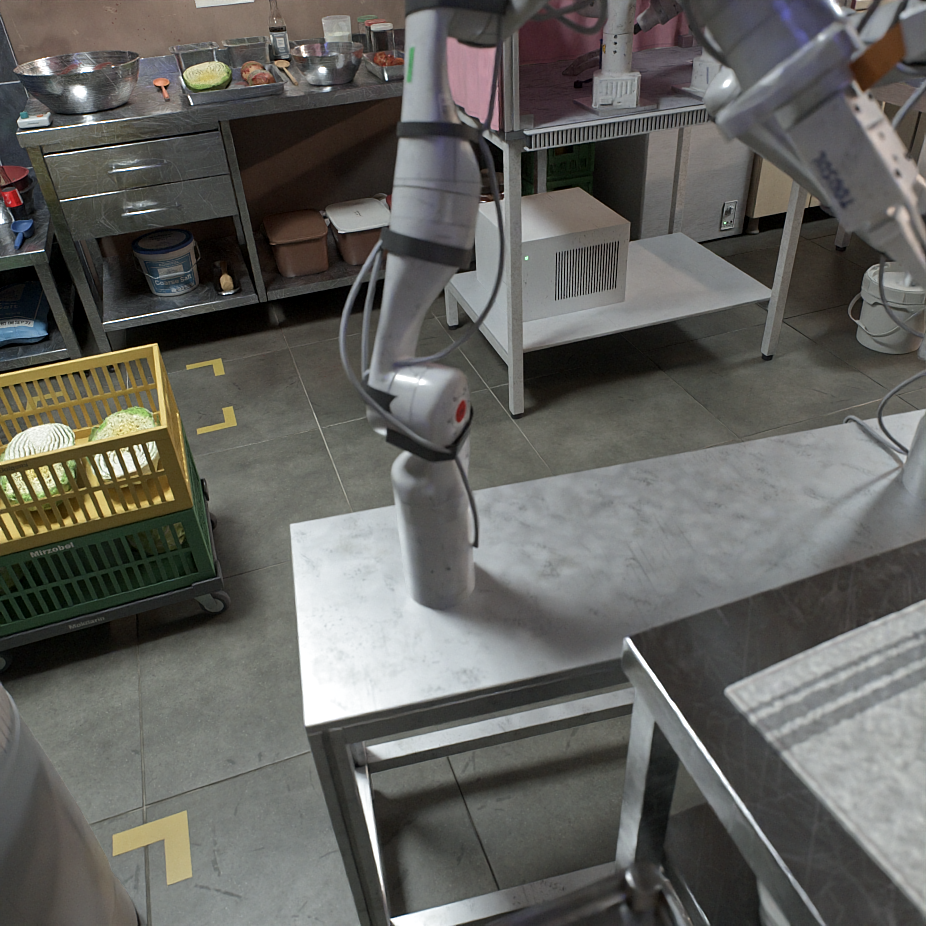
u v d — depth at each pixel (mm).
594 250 2642
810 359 2868
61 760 1714
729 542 1117
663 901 606
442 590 1027
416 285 853
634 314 2713
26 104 2834
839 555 1086
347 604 1060
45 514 1691
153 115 2614
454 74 2329
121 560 1818
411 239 827
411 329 894
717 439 2513
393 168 3694
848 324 3058
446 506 949
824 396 2674
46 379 1926
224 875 1499
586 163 3521
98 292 3555
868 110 548
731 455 1275
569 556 1111
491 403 2745
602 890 609
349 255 3213
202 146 2726
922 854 600
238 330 3279
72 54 2830
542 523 1169
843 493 1187
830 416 2581
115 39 3067
